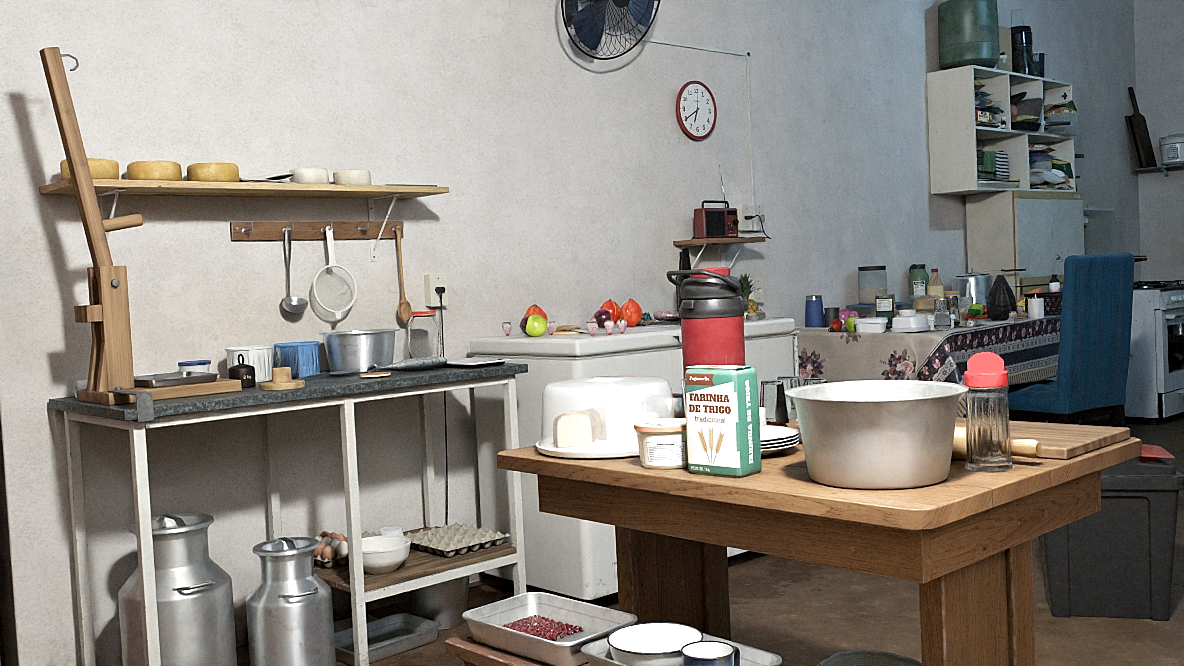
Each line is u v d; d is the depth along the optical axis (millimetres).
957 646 1783
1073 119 6928
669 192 4924
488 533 3655
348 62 3844
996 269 6496
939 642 1765
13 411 3126
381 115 3932
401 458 3986
